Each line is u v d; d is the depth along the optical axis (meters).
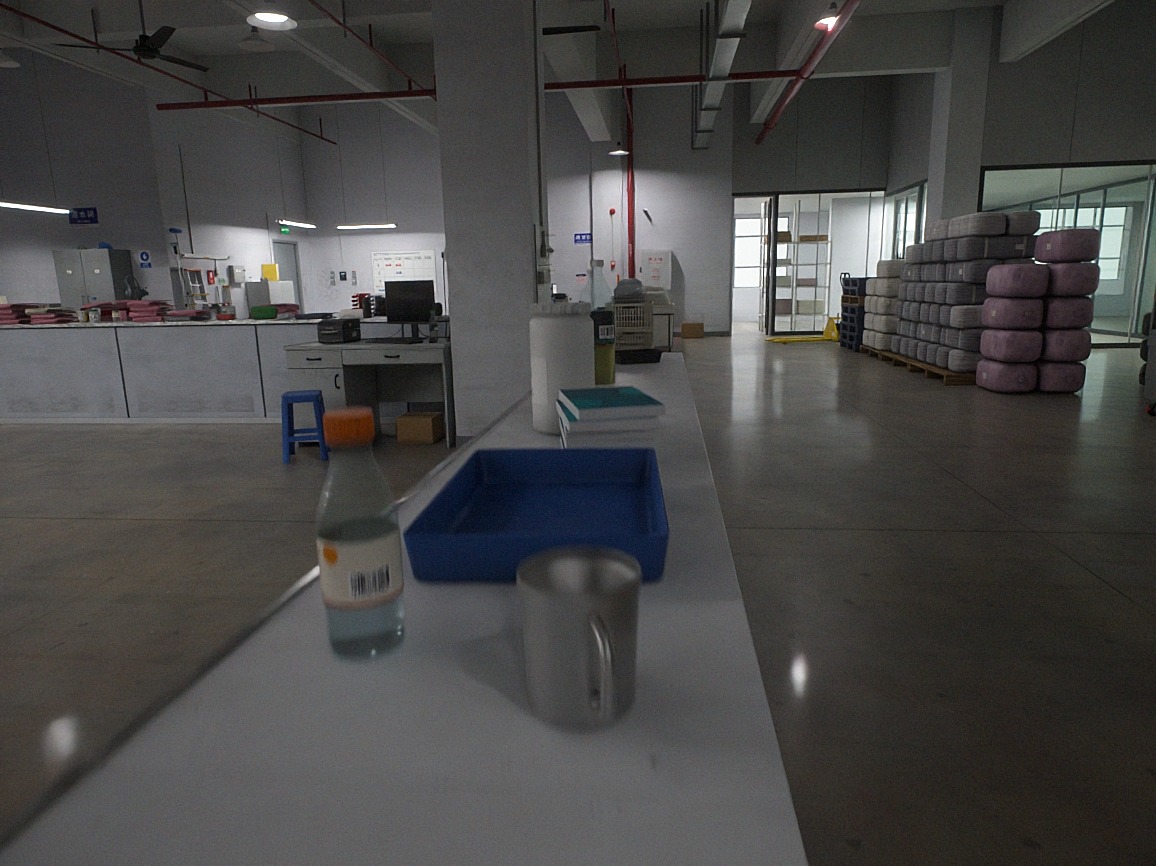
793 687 2.099
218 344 6.317
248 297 13.131
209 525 3.662
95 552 3.318
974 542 3.195
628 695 0.450
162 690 2.159
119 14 8.307
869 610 2.570
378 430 5.846
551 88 9.747
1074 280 6.683
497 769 0.406
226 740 0.438
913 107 12.463
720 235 14.496
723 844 0.349
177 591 2.867
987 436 5.252
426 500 0.917
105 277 10.747
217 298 12.272
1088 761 1.754
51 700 2.119
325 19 8.089
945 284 8.032
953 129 10.562
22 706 2.091
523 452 0.968
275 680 0.504
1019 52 9.882
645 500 0.883
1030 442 5.038
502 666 0.516
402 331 6.109
